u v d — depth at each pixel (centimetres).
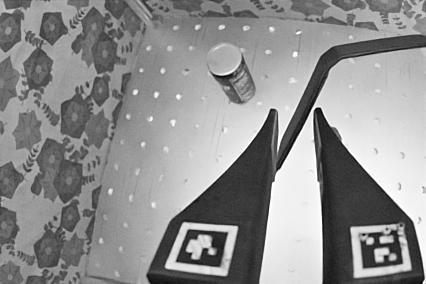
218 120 52.7
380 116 44.5
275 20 54.3
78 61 45.9
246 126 50.9
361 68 47.3
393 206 8.4
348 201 9.1
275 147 14.6
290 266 44.2
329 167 11.1
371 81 46.2
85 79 48.4
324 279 8.5
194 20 59.7
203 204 10.1
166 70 58.5
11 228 34.8
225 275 7.5
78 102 47.6
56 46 40.5
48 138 42.0
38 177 40.6
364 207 8.7
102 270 52.1
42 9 35.7
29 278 37.5
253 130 50.4
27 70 35.9
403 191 40.4
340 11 46.3
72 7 41.6
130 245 51.7
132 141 56.8
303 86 49.7
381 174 42.3
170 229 9.3
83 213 51.7
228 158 50.4
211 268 7.7
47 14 37.0
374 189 9.3
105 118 55.3
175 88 56.8
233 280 7.3
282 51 52.3
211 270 7.7
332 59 13.1
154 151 54.9
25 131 37.3
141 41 62.4
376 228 7.7
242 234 8.7
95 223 55.0
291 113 49.2
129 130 57.6
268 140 13.7
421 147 40.9
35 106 38.6
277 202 46.3
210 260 8.0
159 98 57.4
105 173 57.0
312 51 50.7
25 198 37.9
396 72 45.1
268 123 15.3
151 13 60.7
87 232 53.0
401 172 41.3
